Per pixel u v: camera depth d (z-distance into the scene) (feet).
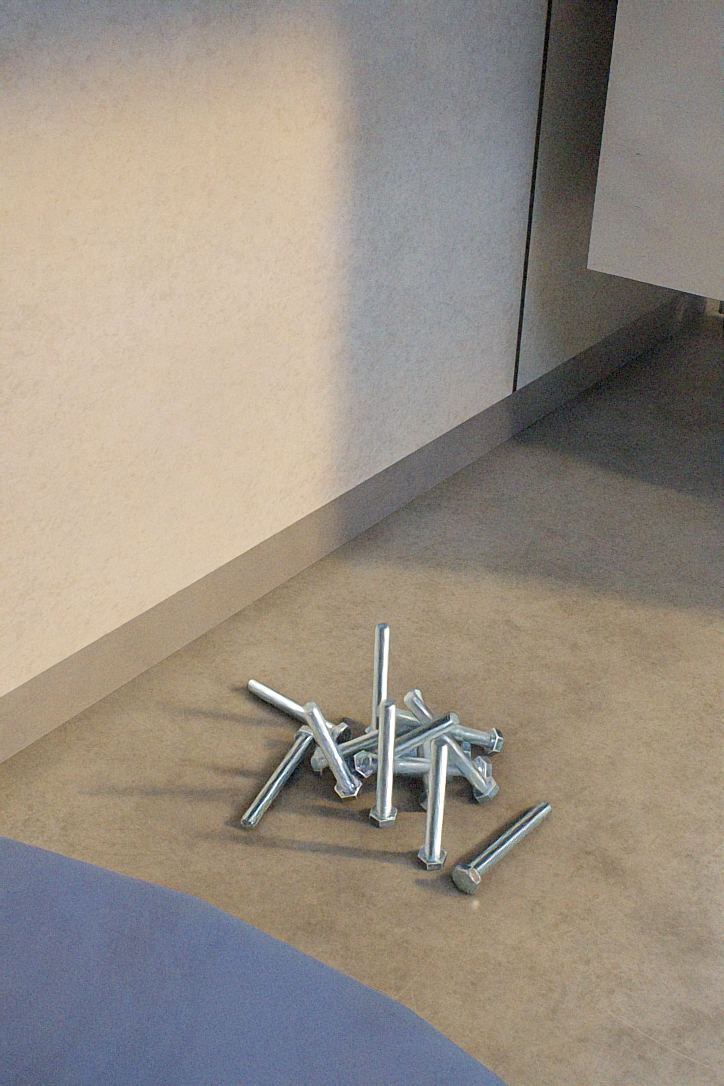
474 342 3.890
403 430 3.719
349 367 3.393
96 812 2.671
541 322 4.206
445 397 3.854
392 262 3.398
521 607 3.393
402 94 3.197
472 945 2.391
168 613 3.105
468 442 4.063
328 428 3.405
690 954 2.387
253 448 3.168
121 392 2.732
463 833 2.648
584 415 4.460
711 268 3.528
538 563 3.590
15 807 2.678
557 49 3.733
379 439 3.628
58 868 0.496
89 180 2.475
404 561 3.579
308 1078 0.421
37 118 2.331
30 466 2.589
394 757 2.656
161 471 2.918
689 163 3.450
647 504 3.909
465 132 3.481
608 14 3.910
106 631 2.941
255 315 3.010
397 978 2.319
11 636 2.700
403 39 3.129
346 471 3.543
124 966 0.458
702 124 3.388
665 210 3.542
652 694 3.078
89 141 2.445
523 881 2.536
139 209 2.605
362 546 3.644
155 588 3.035
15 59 2.253
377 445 3.630
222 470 3.097
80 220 2.489
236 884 2.507
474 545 3.666
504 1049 2.194
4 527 2.585
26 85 2.289
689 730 2.963
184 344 2.844
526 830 2.619
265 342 3.073
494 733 2.849
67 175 2.428
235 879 2.519
